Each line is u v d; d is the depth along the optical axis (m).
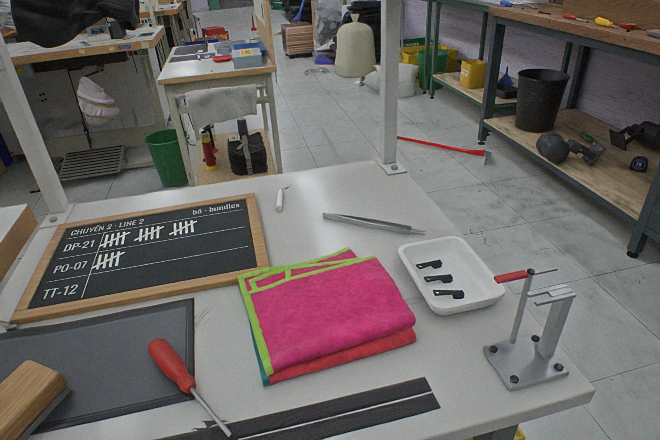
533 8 2.159
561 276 1.622
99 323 0.468
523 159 2.496
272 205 0.671
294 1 8.002
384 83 0.692
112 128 2.886
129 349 0.435
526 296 0.378
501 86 2.989
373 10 4.526
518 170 2.381
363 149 2.726
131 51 2.229
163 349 0.405
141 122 2.910
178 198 0.706
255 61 1.646
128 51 2.268
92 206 0.699
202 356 0.425
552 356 0.394
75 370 0.414
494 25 2.327
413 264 0.524
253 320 0.452
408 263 0.498
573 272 1.638
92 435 0.356
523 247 1.788
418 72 3.971
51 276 0.534
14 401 0.352
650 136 2.093
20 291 0.523
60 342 0.446
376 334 0.415
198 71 1.657
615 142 2.170
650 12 1.550
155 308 0.485
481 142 2.704
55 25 2.153
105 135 2.676
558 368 0.381
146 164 2.630
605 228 1.871
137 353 0.430
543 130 2.376
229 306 0.484
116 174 2.609
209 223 0.622
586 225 1.898
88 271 0.540
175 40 4.915
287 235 0.599
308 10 6.843
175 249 0.571
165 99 3.268
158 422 0.365
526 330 0.431
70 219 0.667
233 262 0.541
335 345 0.404
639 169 1.938
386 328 0.418
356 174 0.746
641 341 1.336
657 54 1.409
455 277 0.500
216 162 2.096
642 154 2.099
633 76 2.269
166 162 2.327
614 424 1.110
